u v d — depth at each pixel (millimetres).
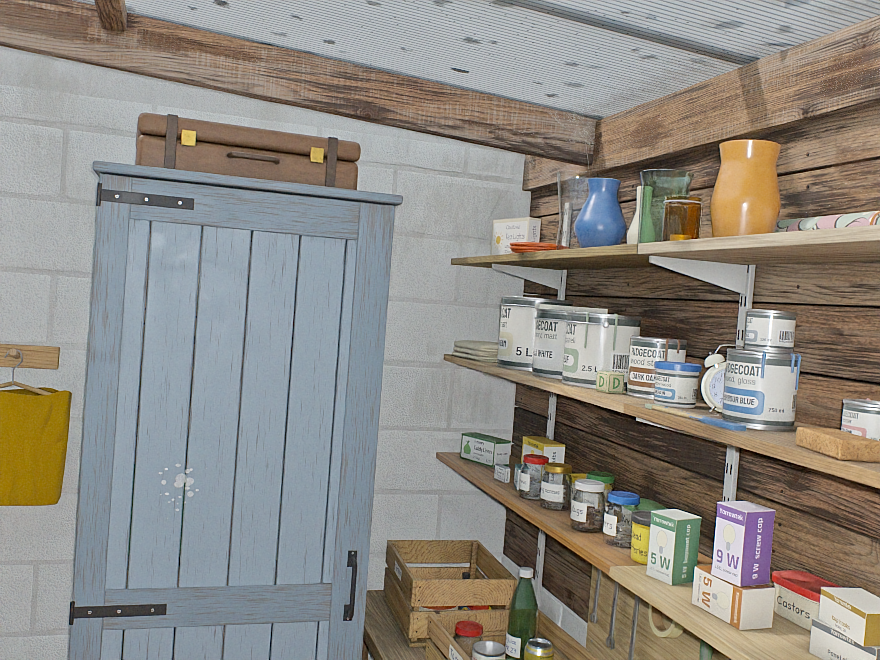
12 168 2253
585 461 2232
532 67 1877
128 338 1888
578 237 1921
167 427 1923
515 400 2704
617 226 1883
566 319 1988
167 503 1931
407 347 2600
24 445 2207
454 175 2622
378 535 2601
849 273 1400
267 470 1994
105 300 1864
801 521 1468
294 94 1996
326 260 2011
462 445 2541
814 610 1307
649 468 1937
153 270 1898
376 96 2054
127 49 1883
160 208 1888
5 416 2191
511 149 2185
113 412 1880
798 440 1165
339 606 2054
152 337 1904
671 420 1415
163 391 1917
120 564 1906
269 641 2016
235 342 1958
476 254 2652
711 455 1720
